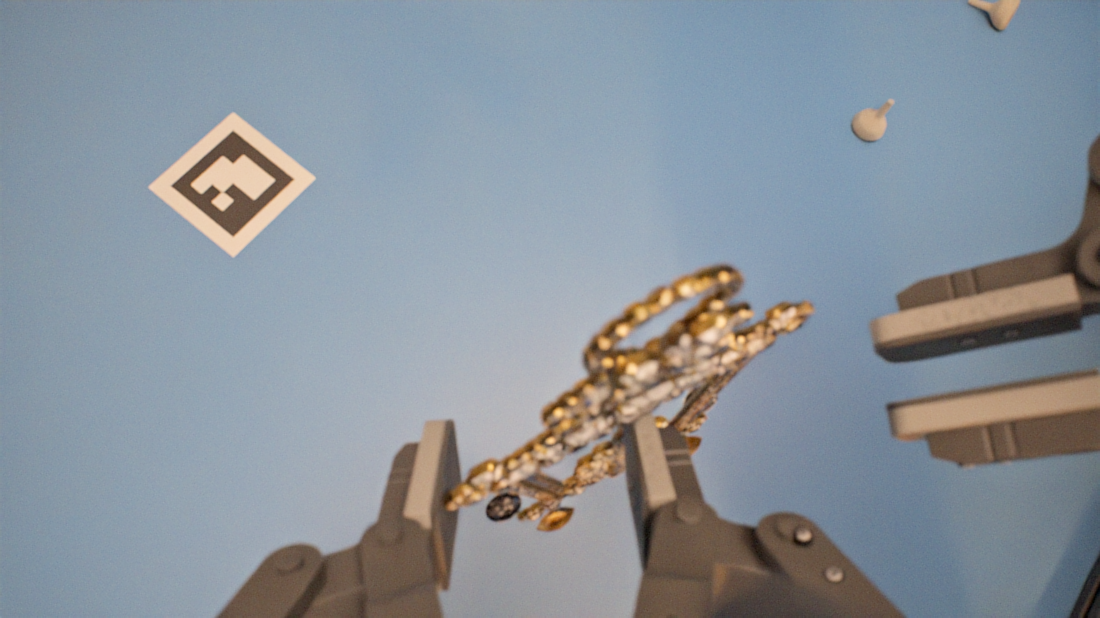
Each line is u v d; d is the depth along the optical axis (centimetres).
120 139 41.1
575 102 45.4
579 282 42.1
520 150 44.0
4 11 42.4
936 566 39.9
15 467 35.7
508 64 45.6
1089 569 40.9
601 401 13.5
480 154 43.6
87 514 35.5
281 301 39.6
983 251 46.0
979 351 44.0
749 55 48.1
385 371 39.2
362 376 39.0
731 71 47.5
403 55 44.9
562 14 47.2
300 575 13.7
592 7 47.6
